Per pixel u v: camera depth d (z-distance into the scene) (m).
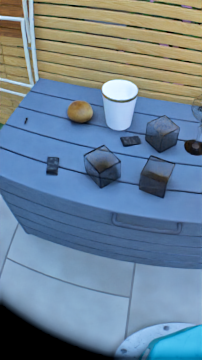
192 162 0.838
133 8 1.011
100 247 0.848
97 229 0.750
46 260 0.830
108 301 0.738
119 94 0.938
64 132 0.843
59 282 0.754
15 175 0.638
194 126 0.994
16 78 1.210
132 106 0.862
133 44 1.091
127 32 1.064
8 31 1.031
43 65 1.162
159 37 1.070
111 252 0.872
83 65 1.151
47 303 0.636
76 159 0.758
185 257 0.843
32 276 0.729
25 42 1.028
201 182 0.770
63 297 0.693
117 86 0.923
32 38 1.017
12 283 0.650
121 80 0.916
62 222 0.766
